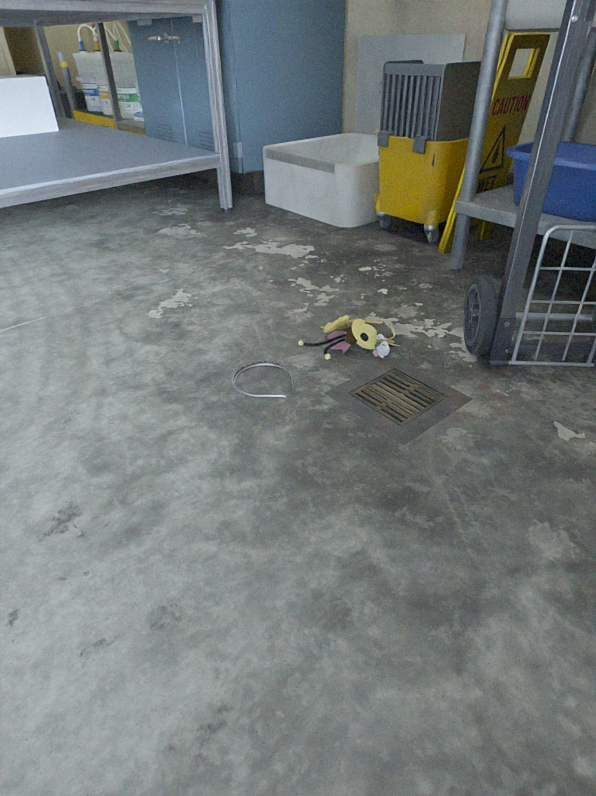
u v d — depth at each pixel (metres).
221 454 0.868
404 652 0.586
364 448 0.877
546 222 1.255
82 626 0.615
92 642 0.598
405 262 1.587
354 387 1.024
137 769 0.494
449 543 0.712
